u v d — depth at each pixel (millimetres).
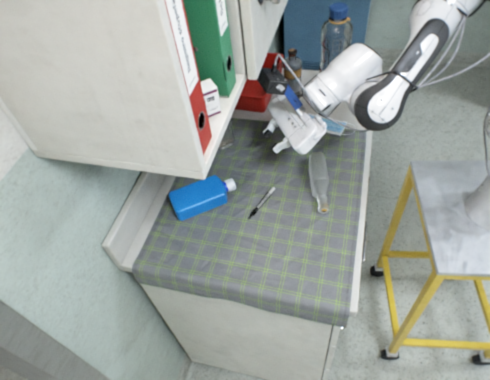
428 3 839
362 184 1062
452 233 1092
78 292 850
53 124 596
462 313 1705
